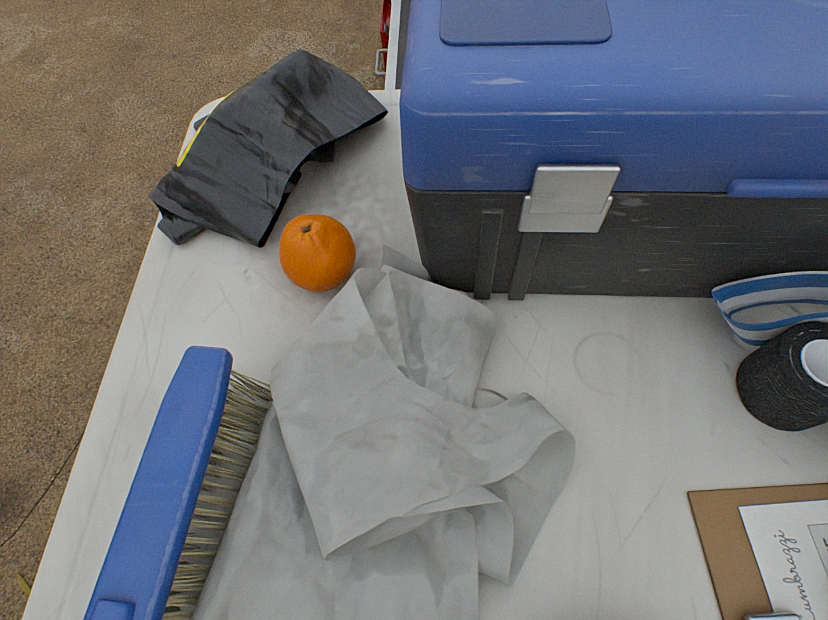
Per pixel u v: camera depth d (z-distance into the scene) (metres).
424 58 0.218
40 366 1.181
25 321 1.243
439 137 0.222
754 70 0.202
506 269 0.325
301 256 0.334
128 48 1.763
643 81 0.203
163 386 0.344
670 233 0.276
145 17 1.849
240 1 1.860
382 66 1.630
